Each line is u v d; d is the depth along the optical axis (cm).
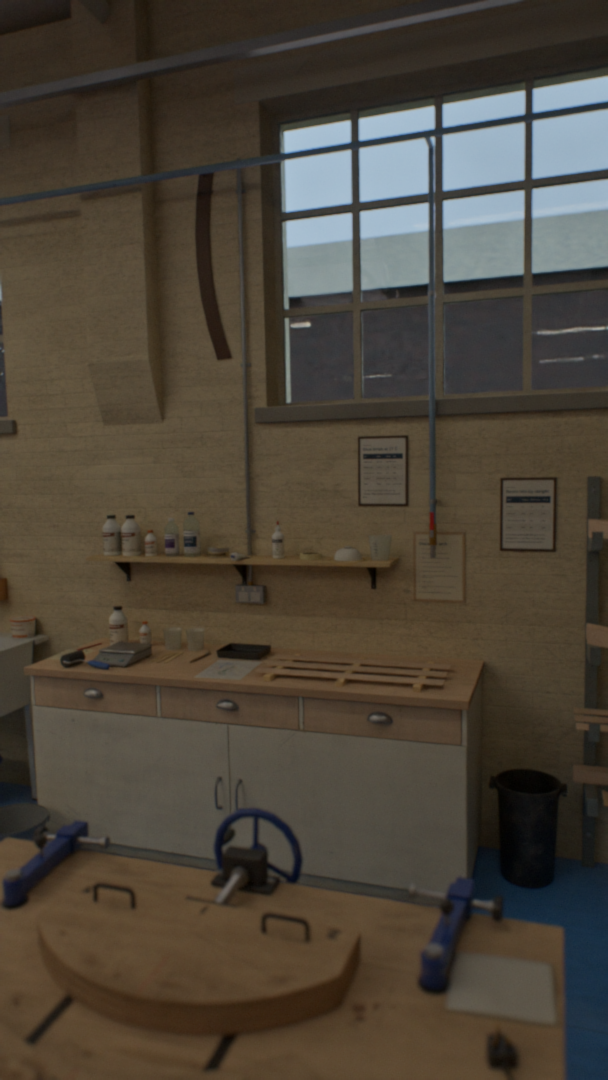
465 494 336.5
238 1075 112.4
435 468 334.6
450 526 340.0
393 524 348.1
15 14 387.0
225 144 355.7
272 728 312.4
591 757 324.7
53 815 351.9
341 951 140.8
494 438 330.2
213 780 323.2
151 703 329.4
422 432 339.8
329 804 307.2
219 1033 128.7
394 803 298.4
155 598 391.5
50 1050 126.3
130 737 334.3
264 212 356.9
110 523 380.7
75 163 381.5
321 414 350.2
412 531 345.6
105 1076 112.8
